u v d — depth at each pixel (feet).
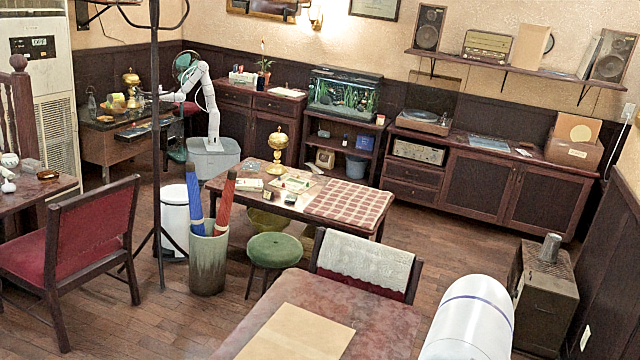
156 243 9.444
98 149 11.581
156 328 8.196
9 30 9.239
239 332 5.394
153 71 8.116
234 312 8.831
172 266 9.908
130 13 13.567
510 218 12.593
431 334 2.240
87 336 7.829
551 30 12.172
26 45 9.635
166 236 9.504
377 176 14.839
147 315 8.465
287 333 5.456
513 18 12.382
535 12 12.163
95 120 11.525
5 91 9.470
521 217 12.506
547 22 12.144
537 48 11.625
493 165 12.311
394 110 14.265
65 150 11.636
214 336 8.195
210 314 8.697
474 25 12.760
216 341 8.093
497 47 11.905
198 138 14.440
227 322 8.559
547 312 8.236
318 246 6.777
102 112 12.550
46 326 7.918
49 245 6.670
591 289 8.147
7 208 7.223
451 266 11.314
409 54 13.602
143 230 11.061
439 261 11.457
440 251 11.912
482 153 12.279
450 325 2.202
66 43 10.531
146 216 11.672
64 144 11.506
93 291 8.874
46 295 7.118
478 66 13.066
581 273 8.954
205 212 12.239
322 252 6.681
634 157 7.807
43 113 10.429
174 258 10.102
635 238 6.822
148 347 7.776
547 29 11.470
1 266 7.419
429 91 13.687
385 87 14.139
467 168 12.574
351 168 14.288
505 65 12.177
